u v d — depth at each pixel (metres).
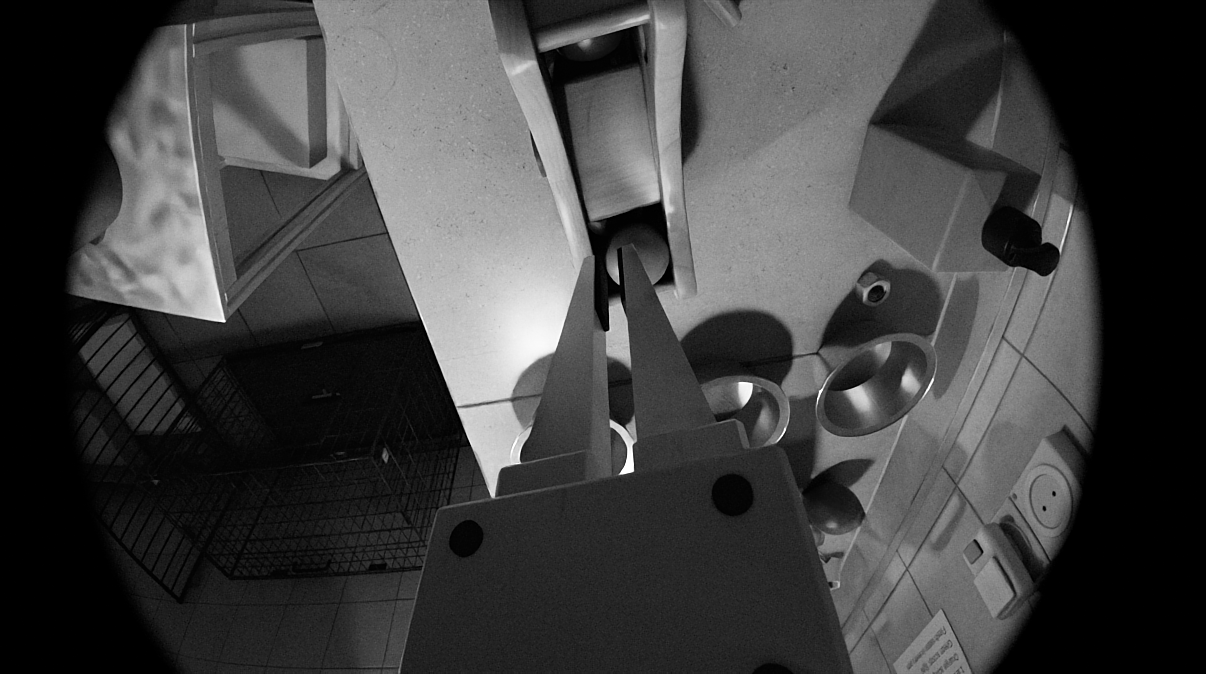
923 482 0.555
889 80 0.349
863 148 0.378
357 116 0.344
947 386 0.497
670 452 0.094
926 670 0.573
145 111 0.451
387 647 1.242
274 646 1.258
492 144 0.365
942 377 0.504
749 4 0.317
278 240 0.755
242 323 1.458
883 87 0.353
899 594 0.654
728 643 0.054
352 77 0.328
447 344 0.471
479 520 0.081
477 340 0.471
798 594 0.055
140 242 0.540
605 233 0.337
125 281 0.569
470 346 0.474
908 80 0.349
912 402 0.492
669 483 0.073
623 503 0.074
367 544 1.530
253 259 0.693
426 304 0.443
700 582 0.061
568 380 0.124
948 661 0.523
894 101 0.359
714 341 0.491
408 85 0.335
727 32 0.328
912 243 0.329
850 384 0.539
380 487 1.726
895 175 0.341
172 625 1.304
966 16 0.317
